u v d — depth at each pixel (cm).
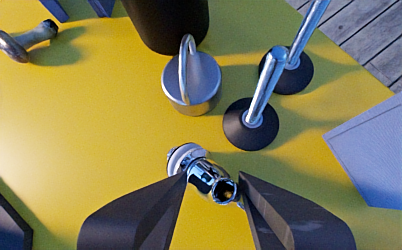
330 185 17.1
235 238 16.8
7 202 19.1
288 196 9.2
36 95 21.8
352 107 18.5
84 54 22.5
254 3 22.1
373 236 16.0
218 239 16.9
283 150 18.1
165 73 17.8
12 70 22.8
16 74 22.7
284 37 20.8
